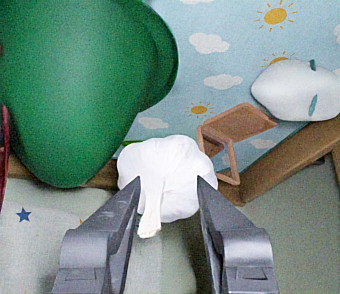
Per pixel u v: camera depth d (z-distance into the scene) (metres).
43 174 0.453
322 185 0.932
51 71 0.405
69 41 0.403
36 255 0.585
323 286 0.822
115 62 0.423
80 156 0.439
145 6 0.414
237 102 0.580
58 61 0.404
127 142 0.668
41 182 0.713
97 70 0.415
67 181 0.458
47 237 0.599
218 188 0.792
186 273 0.735
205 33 0.465
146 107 0.567
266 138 0.669
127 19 0.425
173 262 0.735
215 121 0.609
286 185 0.897
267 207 0.855
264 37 0.474
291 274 0.808
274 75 0.470
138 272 0.627
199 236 0.773
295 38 0.477
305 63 0.471
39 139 0.426
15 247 0.584
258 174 0.751
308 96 0.459
